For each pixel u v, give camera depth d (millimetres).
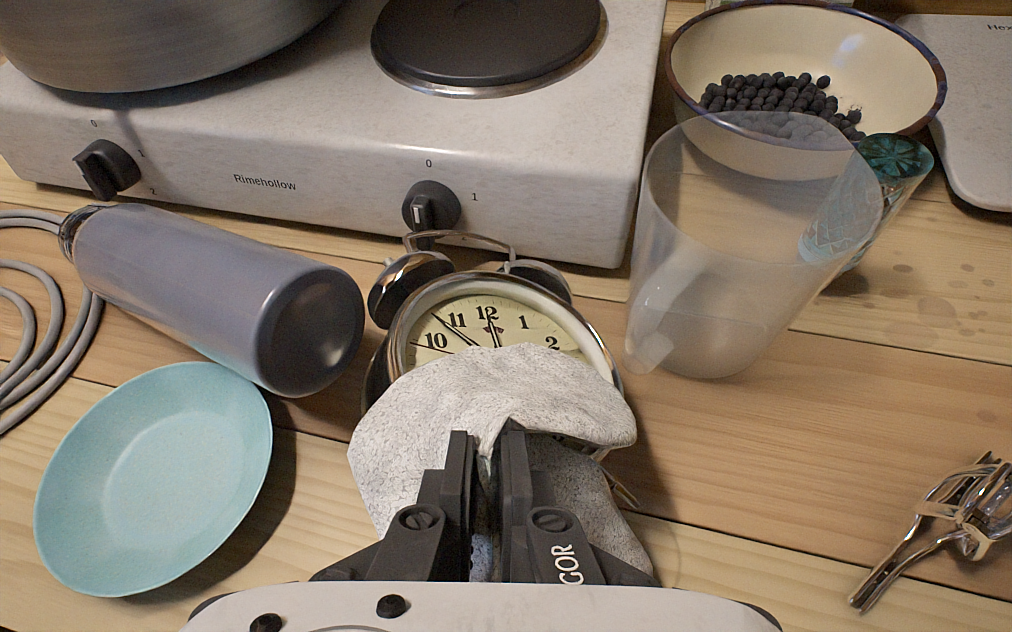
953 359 289
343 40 374
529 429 169
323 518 267
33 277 375
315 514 269
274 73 357
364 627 78
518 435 159
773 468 264
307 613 82
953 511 206
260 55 343
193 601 250
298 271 234
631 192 286
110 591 236
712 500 258
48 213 403
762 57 408
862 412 276
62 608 253
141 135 349
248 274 238
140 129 346
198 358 326
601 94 317
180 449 289
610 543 206
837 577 236
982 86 384
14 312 358
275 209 365
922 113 322
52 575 262
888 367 289
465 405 180
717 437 275
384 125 317
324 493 274
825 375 289
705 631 80
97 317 346
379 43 351
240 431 292
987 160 343
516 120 310
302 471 282
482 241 336
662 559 245
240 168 347
